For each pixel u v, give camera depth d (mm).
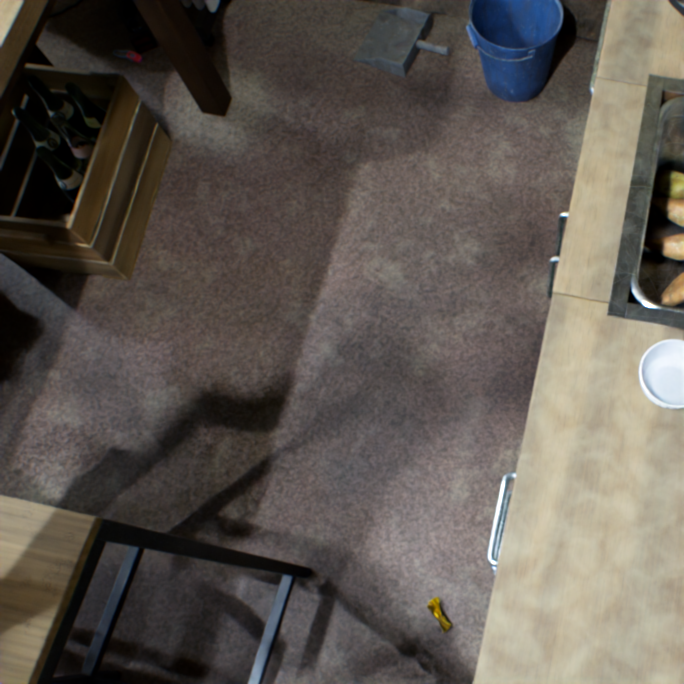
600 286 966
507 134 2120
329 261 1982
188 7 2101
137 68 2140
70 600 830
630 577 858
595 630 840
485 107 2144
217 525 1769
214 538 1759
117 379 1865
